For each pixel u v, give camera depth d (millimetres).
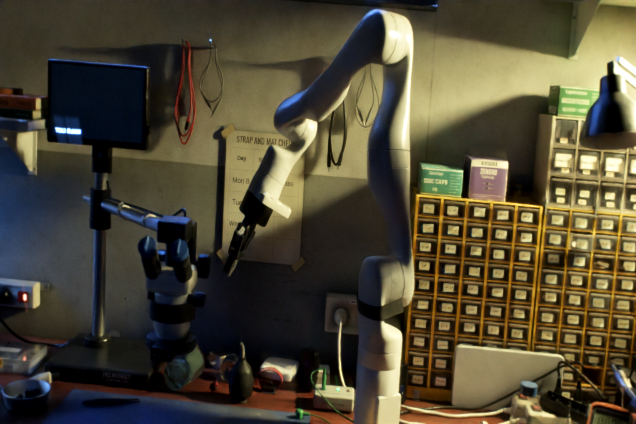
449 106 1903
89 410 1635
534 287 1789
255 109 1936
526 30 1868
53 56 1953
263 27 1910
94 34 1940
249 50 1919
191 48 1928
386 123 1544
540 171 1826
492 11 1868
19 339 2012
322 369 1887
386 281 1520
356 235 1958
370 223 1952
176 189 1974
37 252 2020
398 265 1546
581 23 1808
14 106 1781
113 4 1927
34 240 2017
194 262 1588
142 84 1790
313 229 1963
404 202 1545
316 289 1982
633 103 1459
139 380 1764
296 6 1898
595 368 1804
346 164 1937
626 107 1448
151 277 1461
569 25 1860
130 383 1767
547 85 1881
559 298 1801
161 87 1945
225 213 1968
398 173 1534
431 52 1890
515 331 1805
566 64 1872
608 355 1845
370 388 1556
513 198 1862
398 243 1568
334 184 1946
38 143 1984
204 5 1913
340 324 1854
